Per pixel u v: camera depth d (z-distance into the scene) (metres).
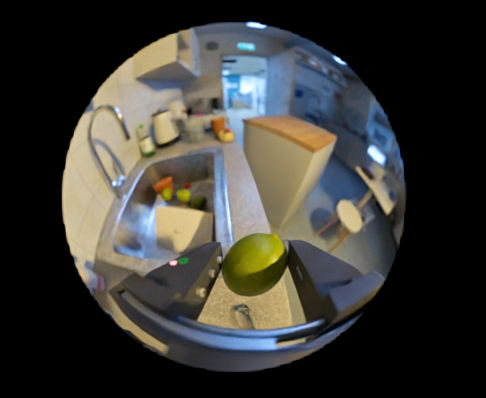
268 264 0.077
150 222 0.478
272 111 1.969
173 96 0.955
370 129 1.270
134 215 0.379
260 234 0.103
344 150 2.082
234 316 0.150
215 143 0.589
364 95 0.820
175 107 0.637
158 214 0.381
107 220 0.276
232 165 0.447
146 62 0.225
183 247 0.366
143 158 0.563
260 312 0.153
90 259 0.146
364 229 1.008
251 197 0.341
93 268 0.142
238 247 0.095
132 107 0.389
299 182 0.736
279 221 1.129
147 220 0.464
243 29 0.541
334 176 1.839
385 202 0.441
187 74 0.701
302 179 0.704
